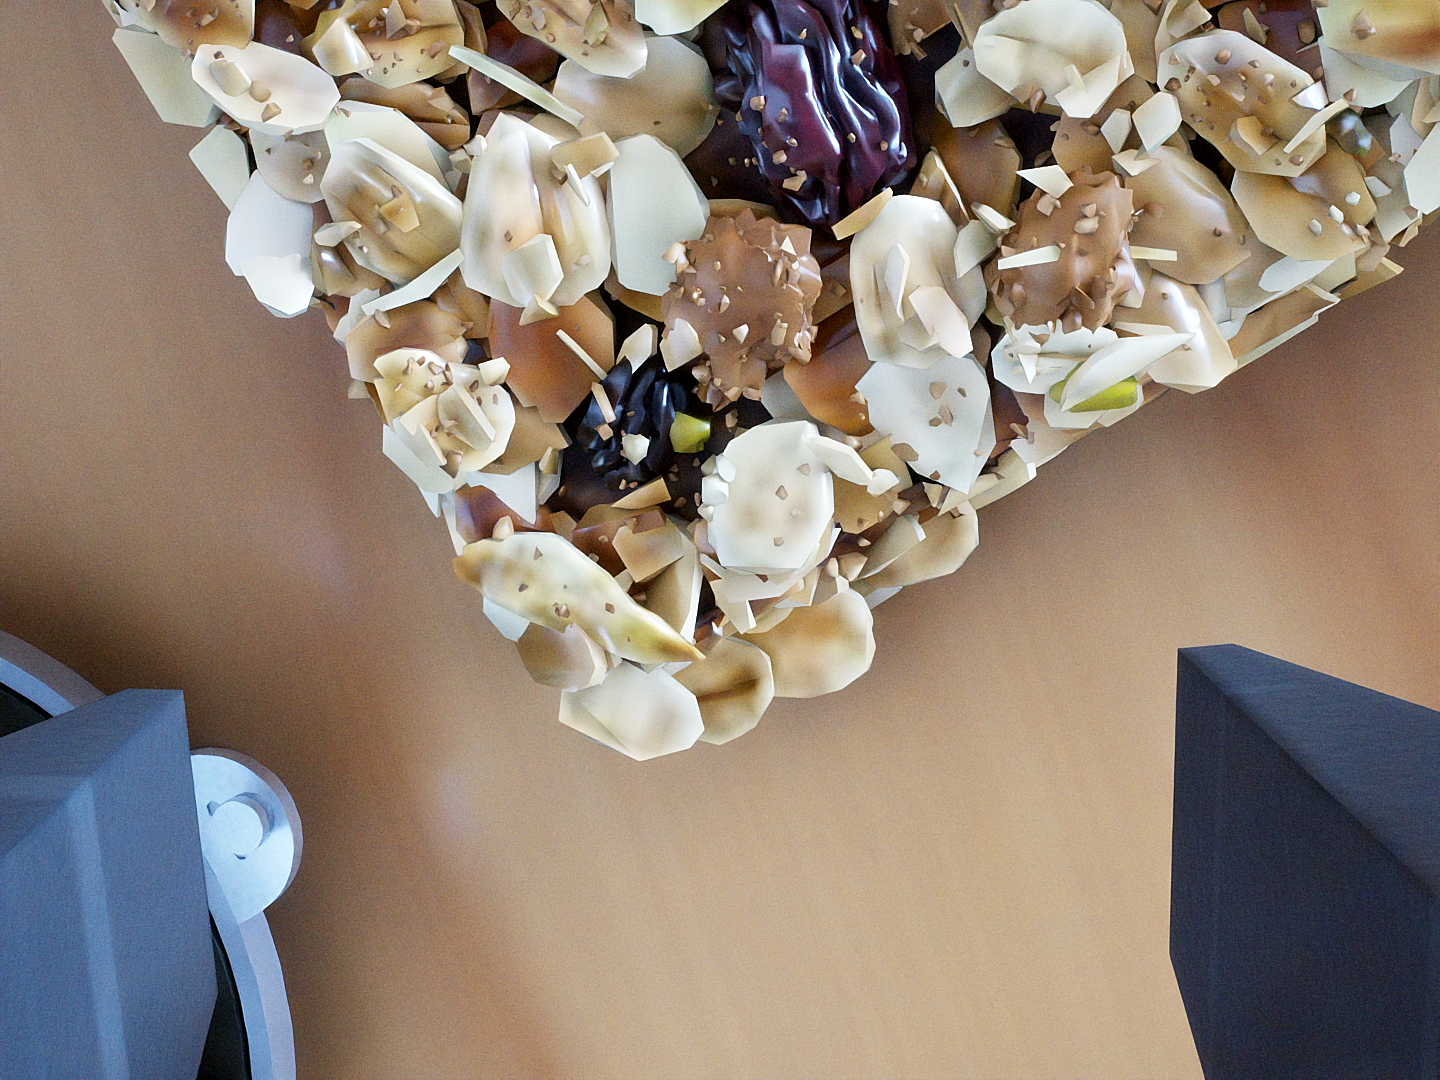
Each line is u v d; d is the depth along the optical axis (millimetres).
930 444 195
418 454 201
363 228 200
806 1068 225
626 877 226
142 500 229
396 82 198
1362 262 188
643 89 195
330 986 233
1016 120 193
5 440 231
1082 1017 219
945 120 192
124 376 227
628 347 199
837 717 219
